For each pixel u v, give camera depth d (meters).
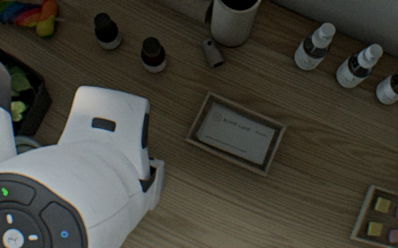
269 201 0.496
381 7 0.544
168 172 0.498
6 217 0.155
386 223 0.489
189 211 0.476
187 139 0.506
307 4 0.614
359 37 0.630
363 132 0.557
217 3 0.505
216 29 0.561
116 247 0.204
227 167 0.512
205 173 0.504
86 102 0.316
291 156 0.530
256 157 0.515
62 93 0.526
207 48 0.569
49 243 0.156
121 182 0.241
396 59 0.621
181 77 0.564
